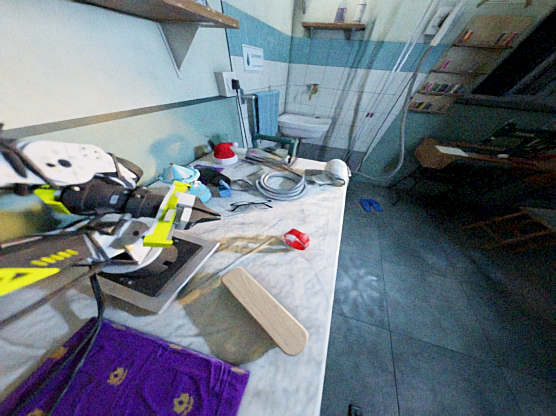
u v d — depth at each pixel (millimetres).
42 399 196
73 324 257
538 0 756
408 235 1395
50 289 292
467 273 1154
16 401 193
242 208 485
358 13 882
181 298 294
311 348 252
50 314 264
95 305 278
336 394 685
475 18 836
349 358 774
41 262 137
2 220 308
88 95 348
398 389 707
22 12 251
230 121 835
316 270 350
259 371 230
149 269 270
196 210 274
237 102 820
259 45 804
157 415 193
